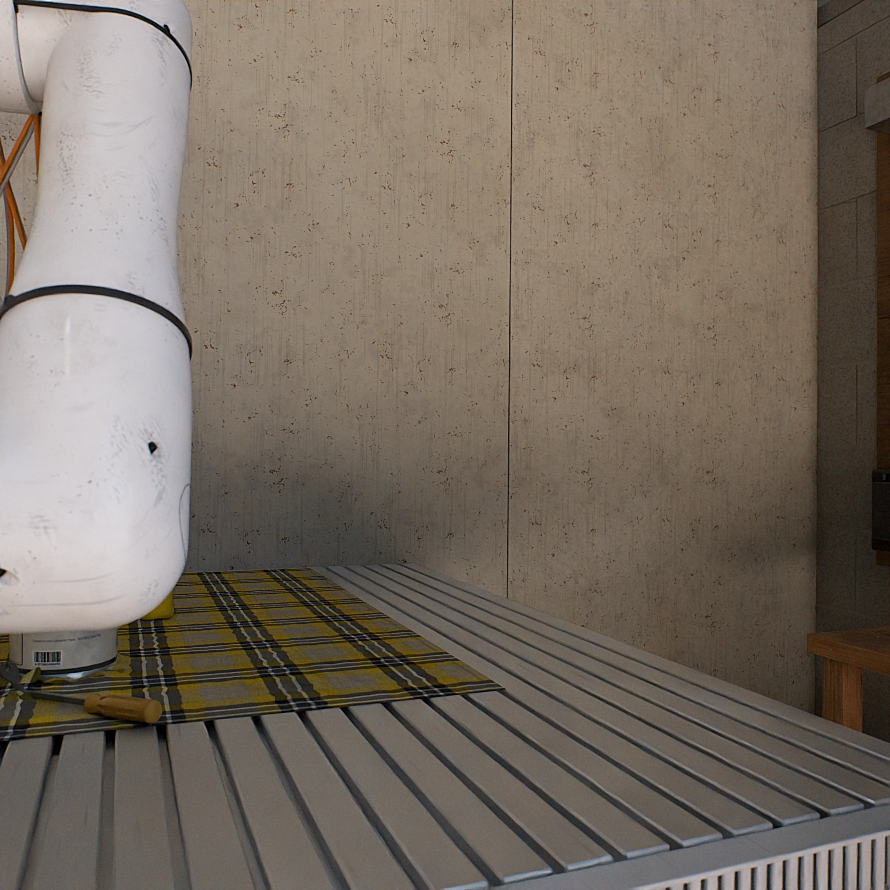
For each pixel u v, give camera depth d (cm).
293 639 105.2
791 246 228.9
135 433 46.2
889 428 208.2
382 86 185.1
